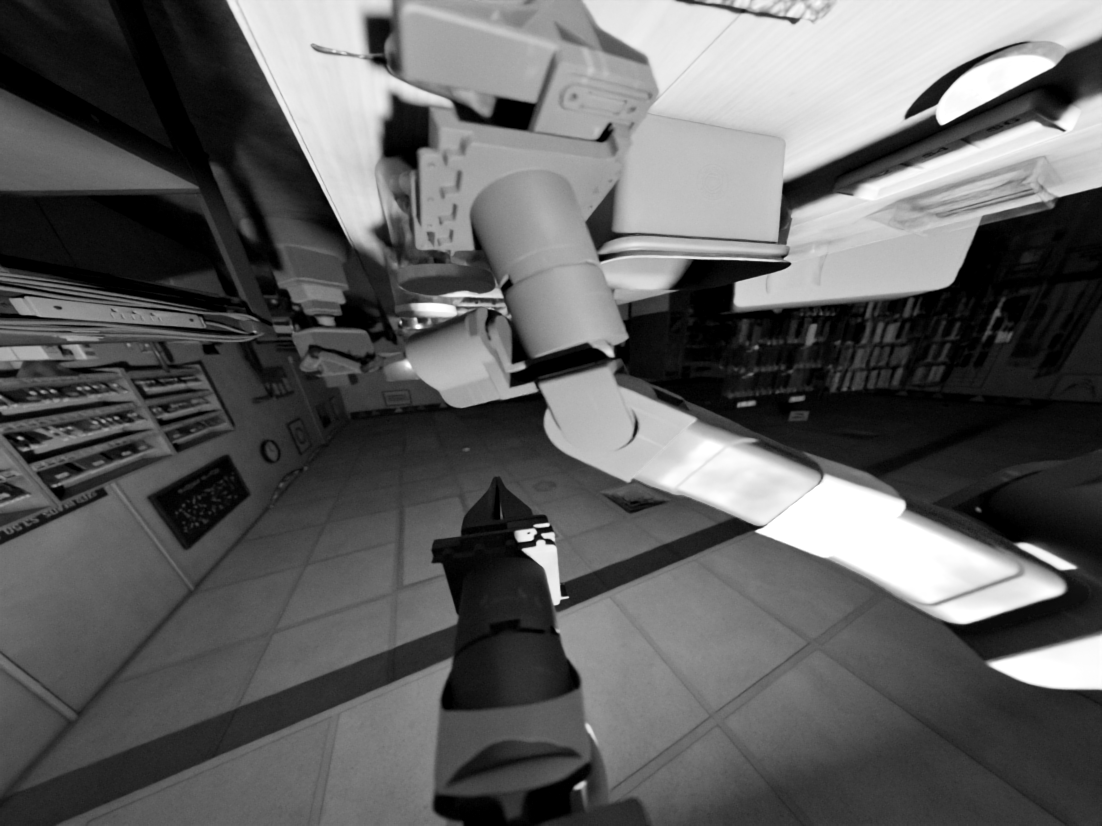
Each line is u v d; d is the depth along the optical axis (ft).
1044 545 0.483
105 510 5.171
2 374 4.266
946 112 0.728
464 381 0.589
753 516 0.507
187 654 5.004
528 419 21.360
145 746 3.811
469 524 0.673
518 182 0.430
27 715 3.741
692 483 0.500
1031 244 9.956
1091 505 0.441
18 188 1.913
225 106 3.327
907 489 8.355
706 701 3.598
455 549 0.634
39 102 1.289
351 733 3.433
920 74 0.686
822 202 1.306
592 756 0.476
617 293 3.283
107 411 5.115
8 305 1.157
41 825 3.186
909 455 12.051
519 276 0.463
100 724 4.068
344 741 3.364
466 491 10.529
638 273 1.193
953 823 2.622
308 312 7.145
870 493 0.445
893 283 4.486
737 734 3.282
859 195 1.169
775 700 3.578
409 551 7.433
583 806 0.401
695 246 0.844
